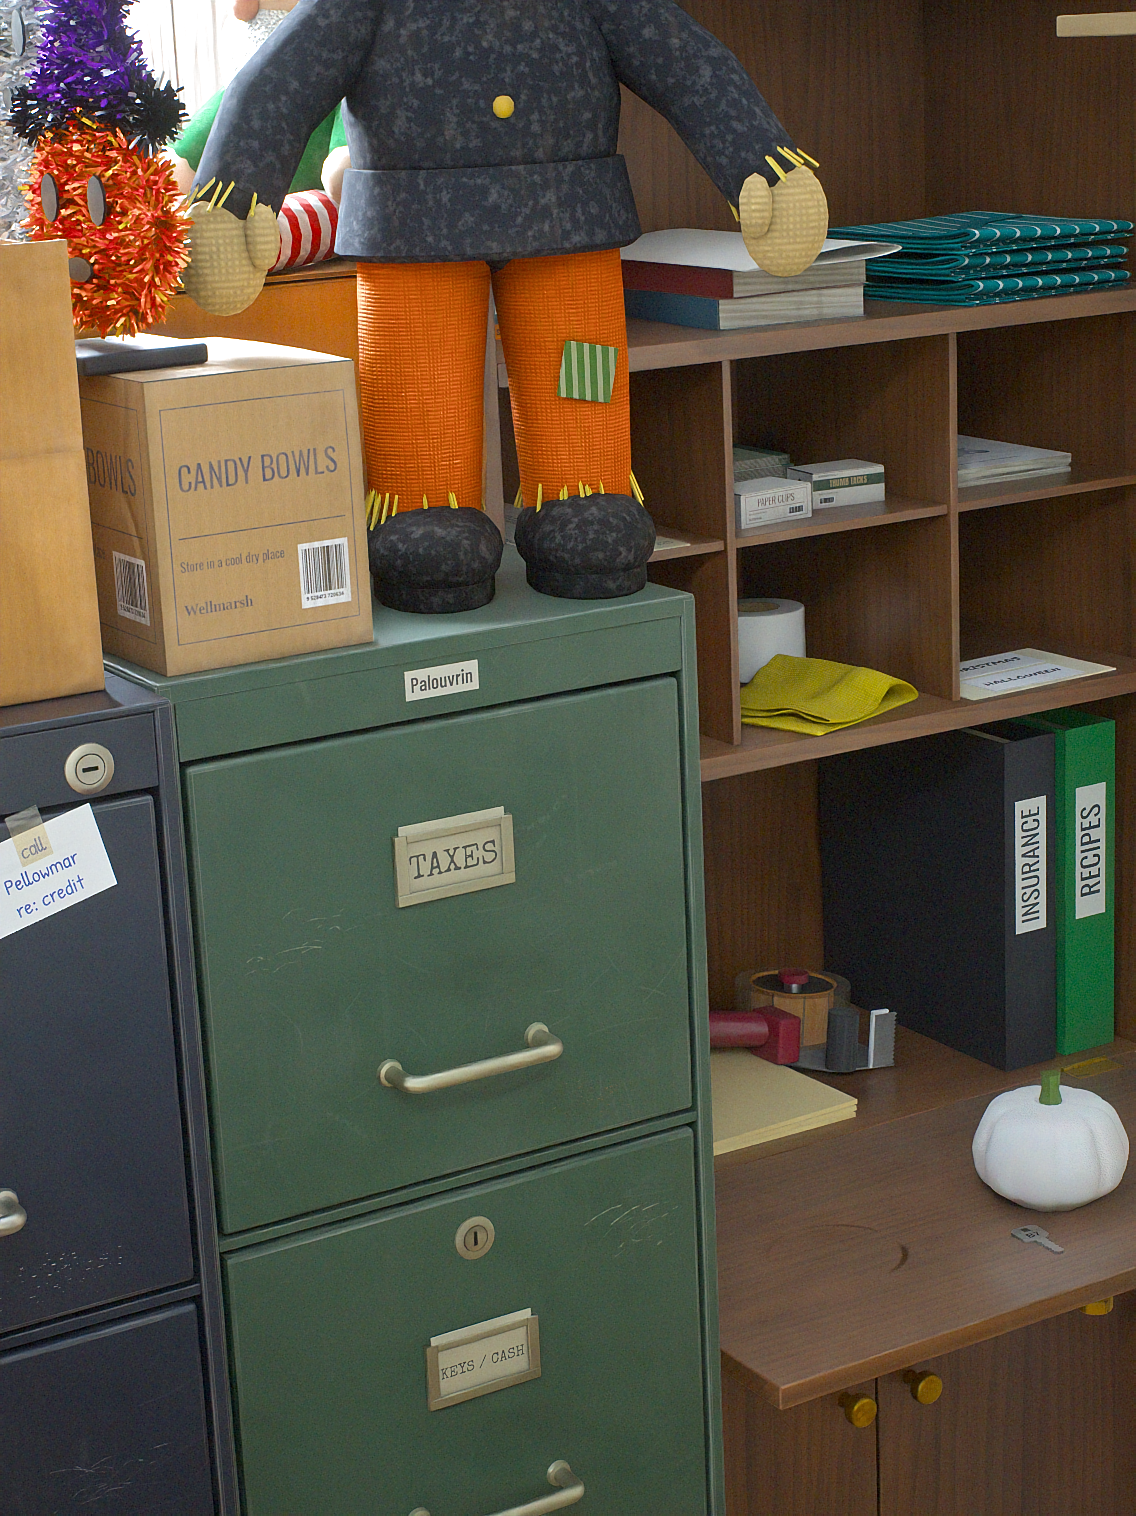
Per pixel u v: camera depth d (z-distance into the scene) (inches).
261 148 66.32
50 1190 62.57
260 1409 68.83
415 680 67.09
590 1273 73.19
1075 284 92.66
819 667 94.68
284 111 66.70
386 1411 70.75
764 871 105.42
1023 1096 88.21
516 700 69.35
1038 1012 99.08
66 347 60.68
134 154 63.11
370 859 67.40
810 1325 80.77
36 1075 61.85
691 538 87.65
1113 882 99.71
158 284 63.10
